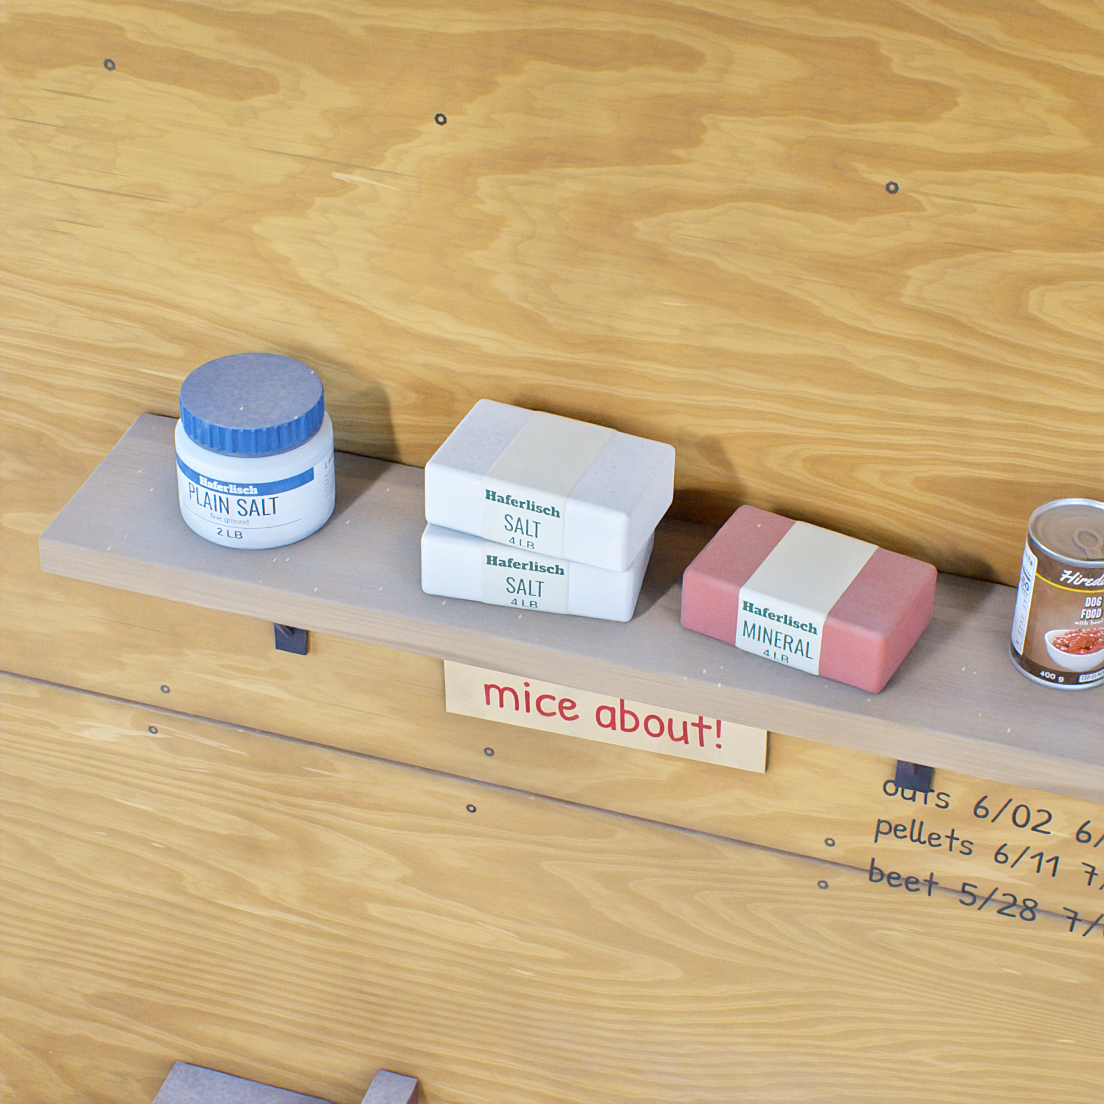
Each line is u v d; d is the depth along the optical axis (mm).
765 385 1832
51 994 2476
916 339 1773
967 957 2078
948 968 2091
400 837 2205
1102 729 1728
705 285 1801
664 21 1697
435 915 2246
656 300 1821
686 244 1788
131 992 2436
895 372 1793
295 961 2338
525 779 2122
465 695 2081
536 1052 2305
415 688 2103
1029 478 1807
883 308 1767
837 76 1681
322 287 1906
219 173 1877
